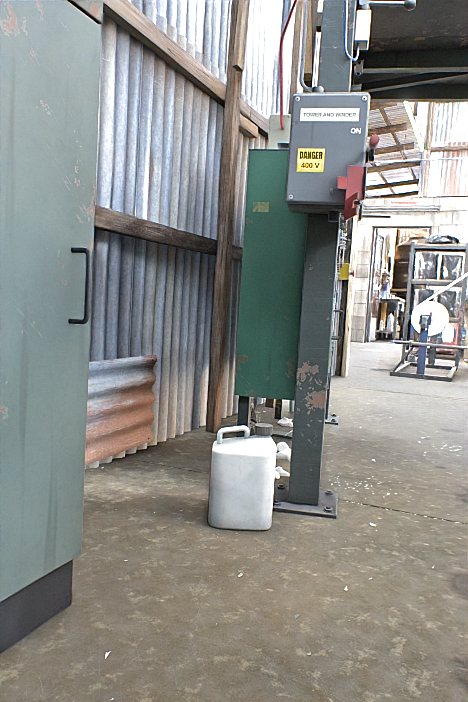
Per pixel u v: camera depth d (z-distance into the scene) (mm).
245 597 1154
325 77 1579
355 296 10450
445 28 2606
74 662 919
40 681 870
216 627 1042
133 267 2074
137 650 960
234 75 2454
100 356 1924
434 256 6539
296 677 916
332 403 3570
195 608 1101
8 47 806
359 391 4169
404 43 2773
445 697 890
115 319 1986
